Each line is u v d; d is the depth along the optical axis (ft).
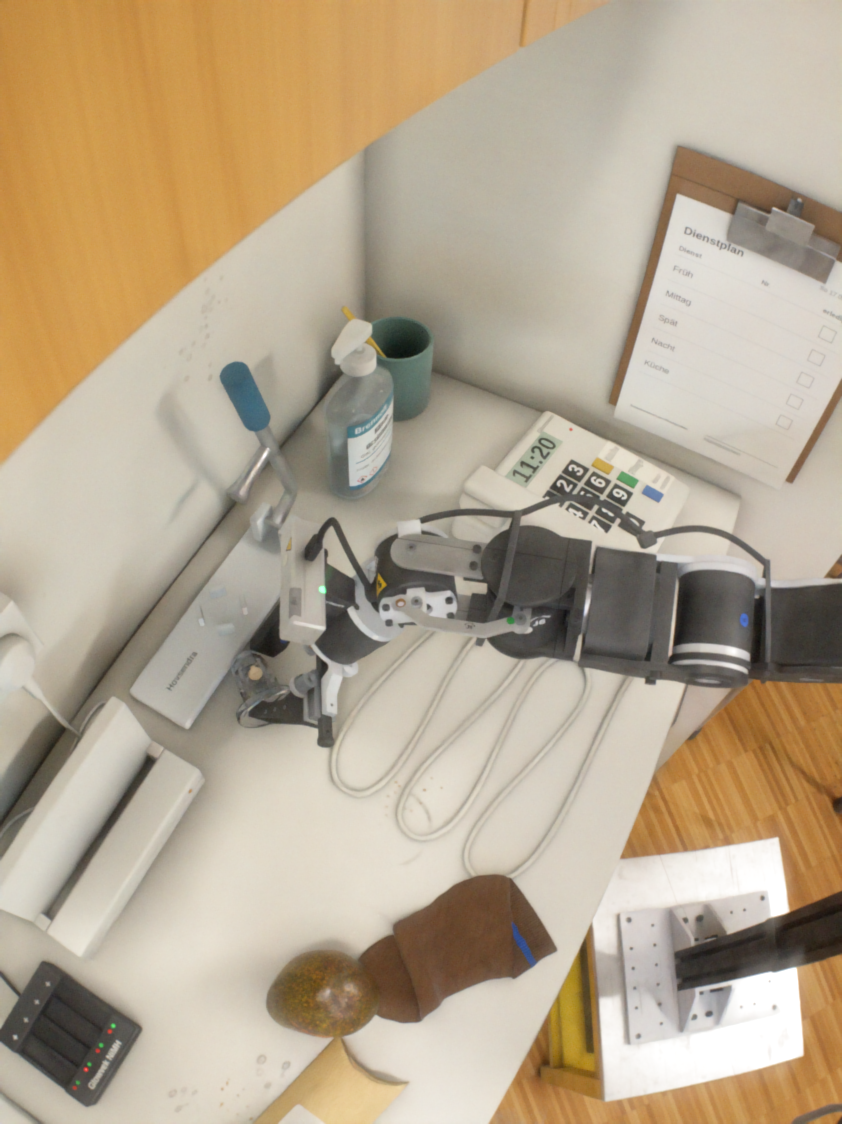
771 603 1.666
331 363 2.949
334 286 2.679
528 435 2.757
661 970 3.042
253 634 2.411
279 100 0.396
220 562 2.555
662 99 1.784
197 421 2.259
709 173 1.872
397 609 1.700
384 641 1.893
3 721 1.896
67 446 1.749
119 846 1.920
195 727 2.231
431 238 2.584
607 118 1.918
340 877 2.002
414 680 2.343
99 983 1.782
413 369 2.716
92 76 0.265
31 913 1.749
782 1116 3.733
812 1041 4.034
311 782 2.154
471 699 2.314
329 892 1.979
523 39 0.681
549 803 2.137
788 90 1.562
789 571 2.957
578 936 1.919
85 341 0.355
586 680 2.343
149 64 0.291
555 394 2.895
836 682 1.588
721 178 1.865
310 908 1.951
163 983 1.802
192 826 2.062
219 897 1.953
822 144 1.633
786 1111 3.751
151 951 1.850
